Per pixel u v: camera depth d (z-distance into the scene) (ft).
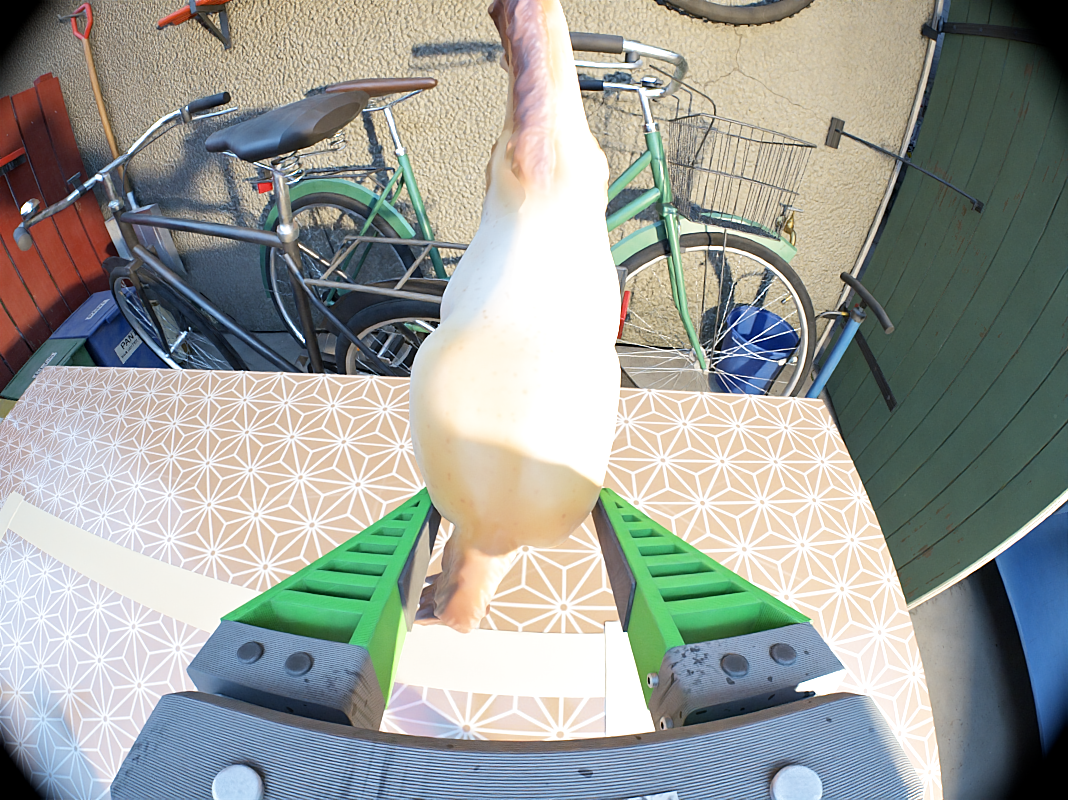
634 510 0.340
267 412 1.075
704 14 2.390
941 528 2.272
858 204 3.543
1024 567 2.043
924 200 2.772
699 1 2.305
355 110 1.405
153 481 0.879
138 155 3.416
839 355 3.131
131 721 0.451
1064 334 1.235
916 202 2.910
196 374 1.188
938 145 2.402
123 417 1.036
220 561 0.753
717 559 0.801
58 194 2.899
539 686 0.633
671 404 1.120
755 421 1.077
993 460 1.848
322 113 1.255
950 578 2.007
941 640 2.400
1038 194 1.313
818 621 0.679
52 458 0.882
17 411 1.021
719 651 0.173
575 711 0.601
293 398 1.115
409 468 0.962
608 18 2.698
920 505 2.609
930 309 2.784
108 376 1.183
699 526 0.859
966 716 1.784
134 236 2.329
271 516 0.848
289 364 3.169
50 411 1.035
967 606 2.558
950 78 1.951
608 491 0.380
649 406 1.114
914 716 0.481
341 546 0.269
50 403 1.066
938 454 2.503
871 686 0.556
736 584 0.228
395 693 0.611
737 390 4.595
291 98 3.242
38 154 2.359
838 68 2.575
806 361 3.269
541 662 0.665
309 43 2.835
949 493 2.274
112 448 0.942
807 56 2.585
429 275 4.844
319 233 4.433
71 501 0.787
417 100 3.352
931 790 0.347
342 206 3.443
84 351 3.125
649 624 0.210
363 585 0.228
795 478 0.940
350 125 3.510
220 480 0.904
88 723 0.405
